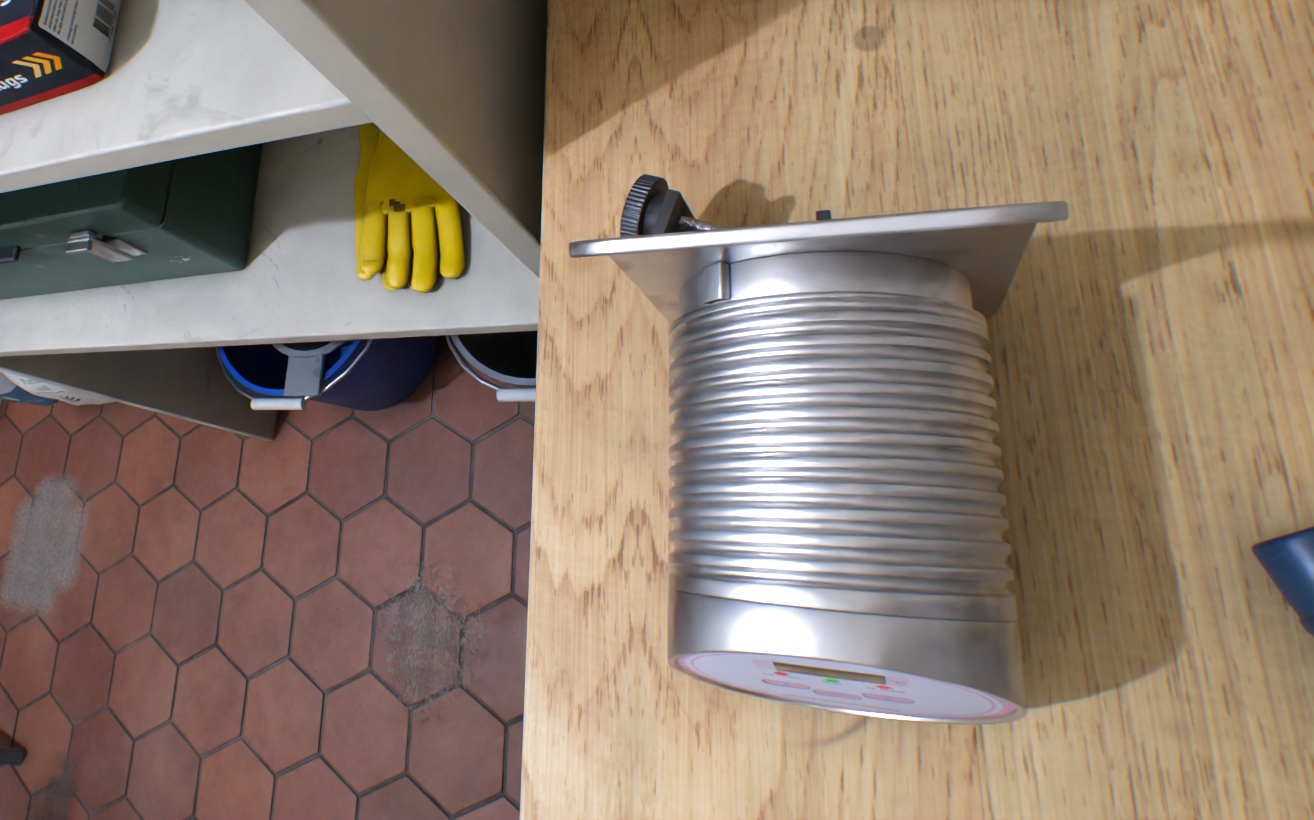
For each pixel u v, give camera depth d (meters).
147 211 0.709
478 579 1.289
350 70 0.337
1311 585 0.236
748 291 0.266
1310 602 0.236
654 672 0.330
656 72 0.416
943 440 0.233
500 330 0.691
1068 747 0.266
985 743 0.276
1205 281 0.288
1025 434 0.299
